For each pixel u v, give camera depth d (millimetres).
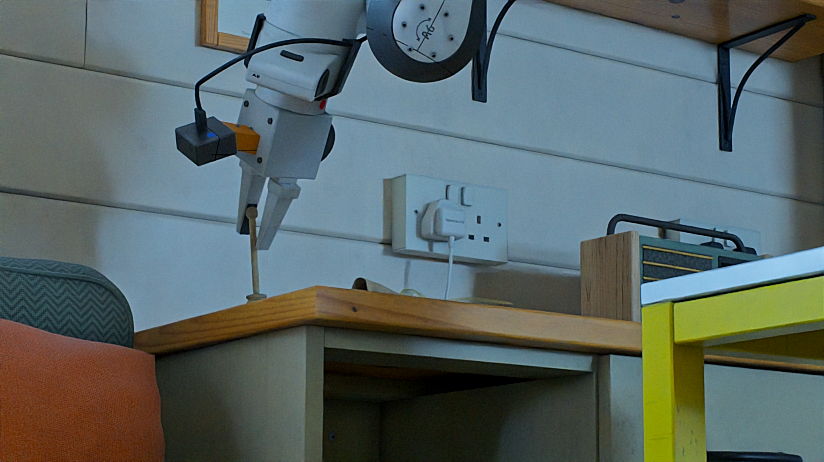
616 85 2155
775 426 1654
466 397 1720
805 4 2107
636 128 2165
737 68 2288
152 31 1781
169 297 1749
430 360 1477
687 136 2216
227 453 1477
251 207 1584
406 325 1402
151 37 1779
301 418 1376
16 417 1245
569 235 2074
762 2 2101
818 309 1024
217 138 1491
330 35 1485
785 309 1047
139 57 1768
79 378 1321
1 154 1665
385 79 1947
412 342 1443
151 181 1755
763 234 2273
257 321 1430
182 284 1760
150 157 1758
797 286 1041
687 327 1122
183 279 1761
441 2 1394
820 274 1030
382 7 1403
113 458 1288
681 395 1130
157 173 1760
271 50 1473
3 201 1659
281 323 1397
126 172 1740
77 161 1710
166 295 1748
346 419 1831
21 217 1667
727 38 2245
